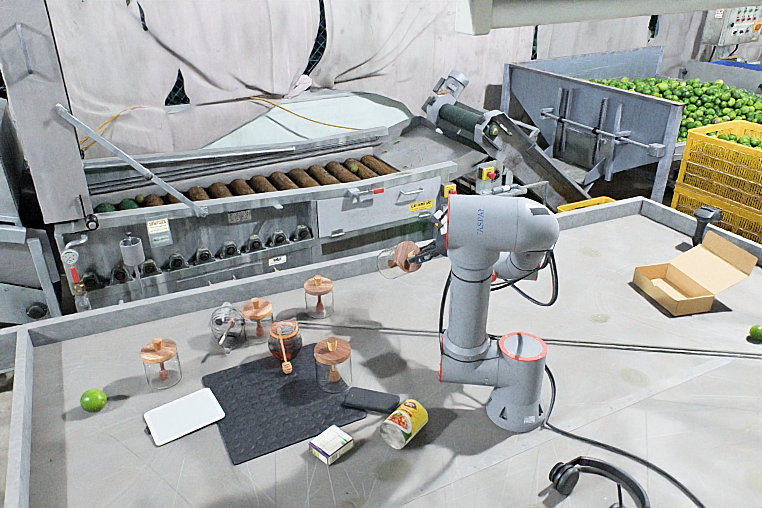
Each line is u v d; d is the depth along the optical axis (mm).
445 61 4680
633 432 1483
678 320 1920
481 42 4739
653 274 2142
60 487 1351
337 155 3819
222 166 3509
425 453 1426
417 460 1407
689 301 1924
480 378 1445
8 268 2499
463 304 1327
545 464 1393
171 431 1489
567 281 2147
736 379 1660
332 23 4118
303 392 1618
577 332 1864
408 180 3148
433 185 3232
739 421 1516
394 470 1381
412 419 1435
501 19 542
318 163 3775
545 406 1567
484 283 1292
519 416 1473
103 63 3591
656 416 1532
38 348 1819
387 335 1859
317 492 1328
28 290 2540
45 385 1665
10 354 1804
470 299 1312
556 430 1484
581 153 4117
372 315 1960
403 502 1301
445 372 1451
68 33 3451
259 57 3997
